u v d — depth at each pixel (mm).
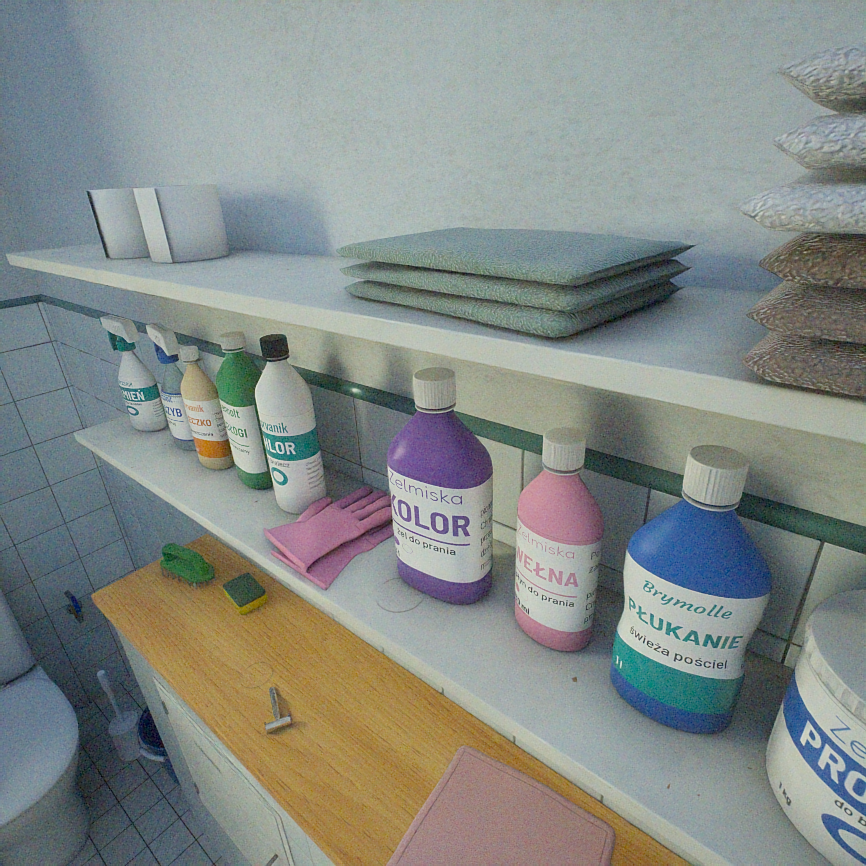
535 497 520
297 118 708
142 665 1290
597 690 526
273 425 757
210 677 1048
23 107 1247
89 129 1083
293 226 792
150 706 1439
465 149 570
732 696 457
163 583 1300
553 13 469
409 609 635
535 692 527
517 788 833
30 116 1241
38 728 1516
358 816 809
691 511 416
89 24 942
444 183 601
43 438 1769
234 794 1130
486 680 542
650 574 437
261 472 876
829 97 199
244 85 749
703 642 435
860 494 454
